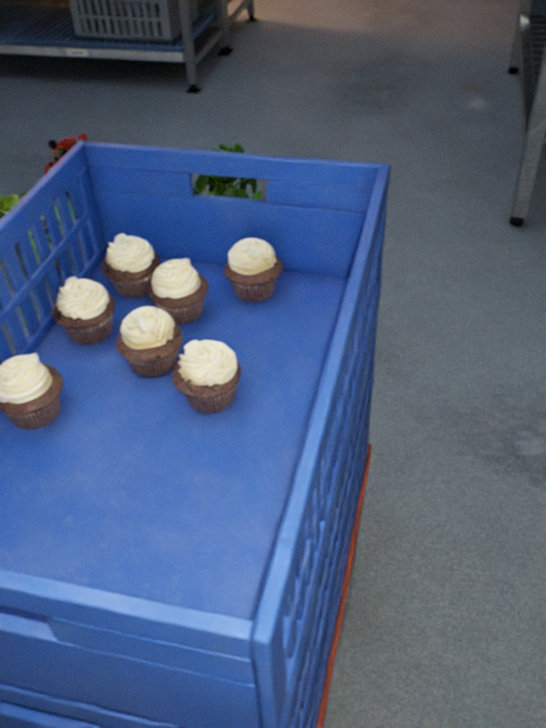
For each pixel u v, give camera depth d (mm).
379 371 1525
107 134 2467
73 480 704
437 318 1651
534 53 2288
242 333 864
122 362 832
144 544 646
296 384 794
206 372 724
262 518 662
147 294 931
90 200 940
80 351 850
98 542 649
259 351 838
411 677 1037
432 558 1182
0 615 490
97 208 962
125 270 895
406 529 1226
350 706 1010
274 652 426
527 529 1217
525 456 1337
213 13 2927
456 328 1622
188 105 2631
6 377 721
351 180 845
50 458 726
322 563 650
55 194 850
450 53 2935
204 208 920
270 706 465
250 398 780
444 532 1219
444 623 1097
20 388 717
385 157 2264
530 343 1574
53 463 721
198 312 879
